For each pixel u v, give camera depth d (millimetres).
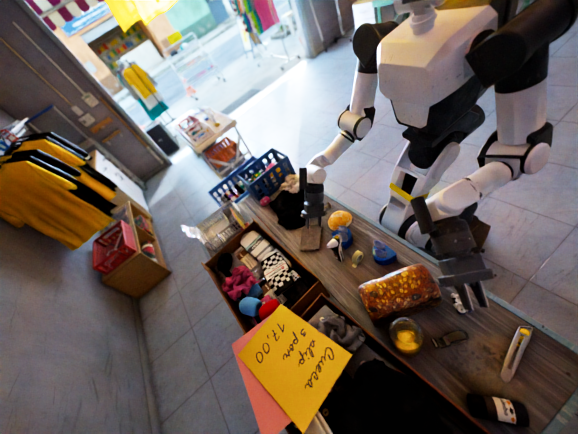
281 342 743
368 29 770
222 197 1880
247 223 1396
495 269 1387
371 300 792
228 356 1682
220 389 1566
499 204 1606
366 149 2467
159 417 1606
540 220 1453
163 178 3986
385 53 708
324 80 3914
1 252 1533
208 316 1953
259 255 1073
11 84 2879
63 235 1856
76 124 3357
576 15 484
